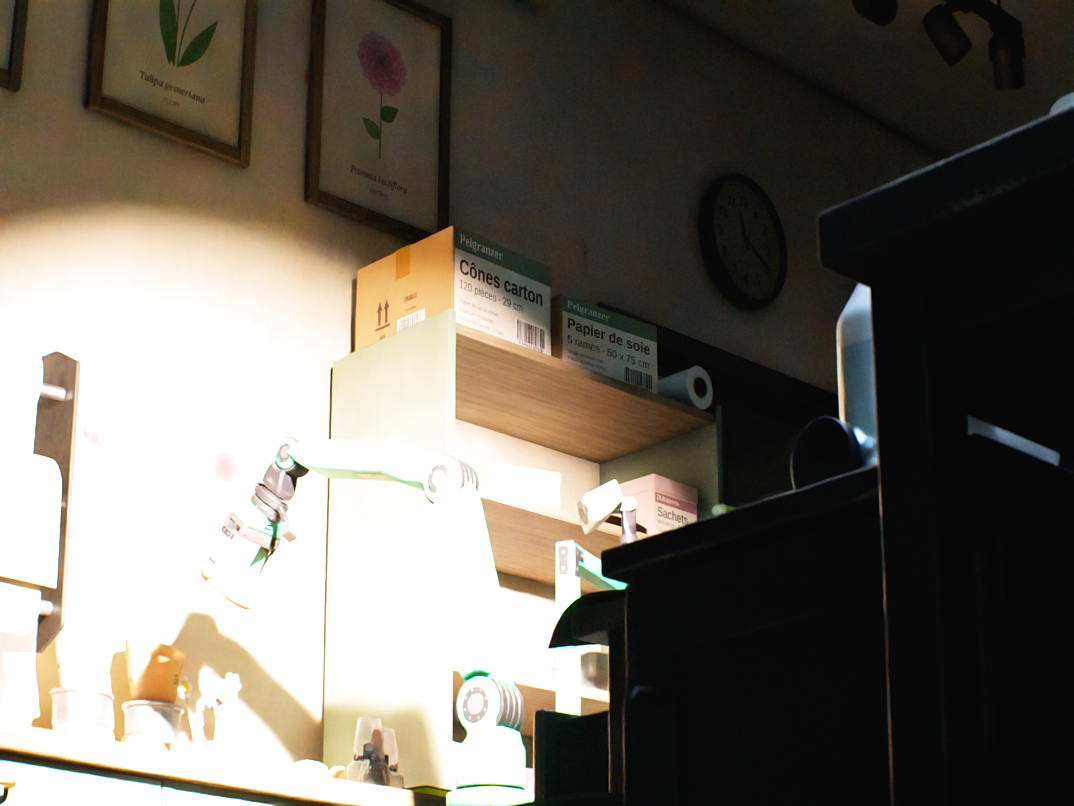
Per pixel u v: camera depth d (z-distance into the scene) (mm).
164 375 4171
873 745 1490
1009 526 1472
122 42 4250
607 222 5226
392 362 4275
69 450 3629
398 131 4761
